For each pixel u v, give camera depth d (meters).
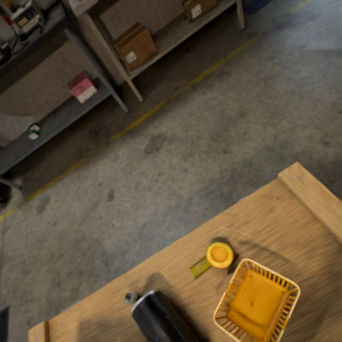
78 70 2.469
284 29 2.044
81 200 2.090
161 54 2.226
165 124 2.105
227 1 2.164
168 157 1.899
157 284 0.650
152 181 1.848
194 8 2.163
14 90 2.361
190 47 2.528
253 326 0.510
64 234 1.975
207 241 0.649
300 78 1.723
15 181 2.724
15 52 1.707
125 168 2.050
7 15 1.880
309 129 1.502
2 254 2.190
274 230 0.591
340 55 1.672
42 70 2.334
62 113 2.480
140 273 0.688
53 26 1.652
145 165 1.965
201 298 0.586
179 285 0.624
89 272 1.685
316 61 1.735
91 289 1.611
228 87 1.994
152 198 1.767
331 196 0.556
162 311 0.524
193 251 0.652
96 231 1.843
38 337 0.706
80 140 2.563
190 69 2.340
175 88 2.295
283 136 1.556
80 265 1.749
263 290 0.535
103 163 2.209
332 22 1.851
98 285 1.603
